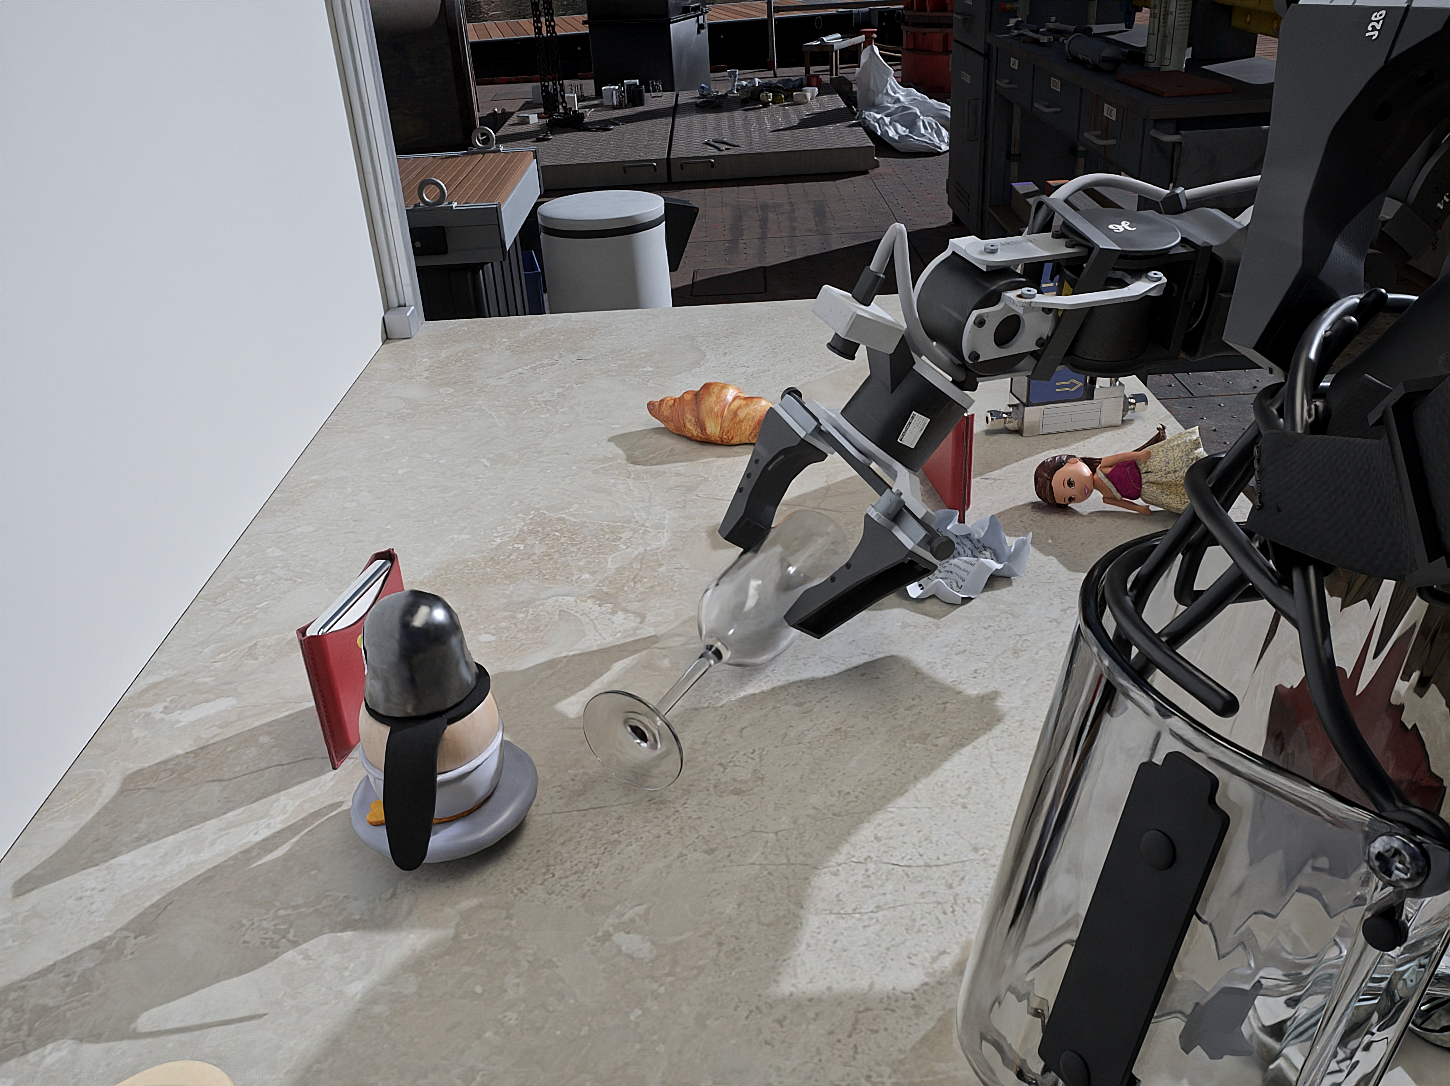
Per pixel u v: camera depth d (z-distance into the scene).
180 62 0.831
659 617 0.755
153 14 0.795
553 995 0.495
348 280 1.175
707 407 0.976
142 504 0.745
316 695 0.614
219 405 0.864
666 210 2.883
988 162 4.039
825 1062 0.459
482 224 2.874
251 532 0.894
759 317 1.289
